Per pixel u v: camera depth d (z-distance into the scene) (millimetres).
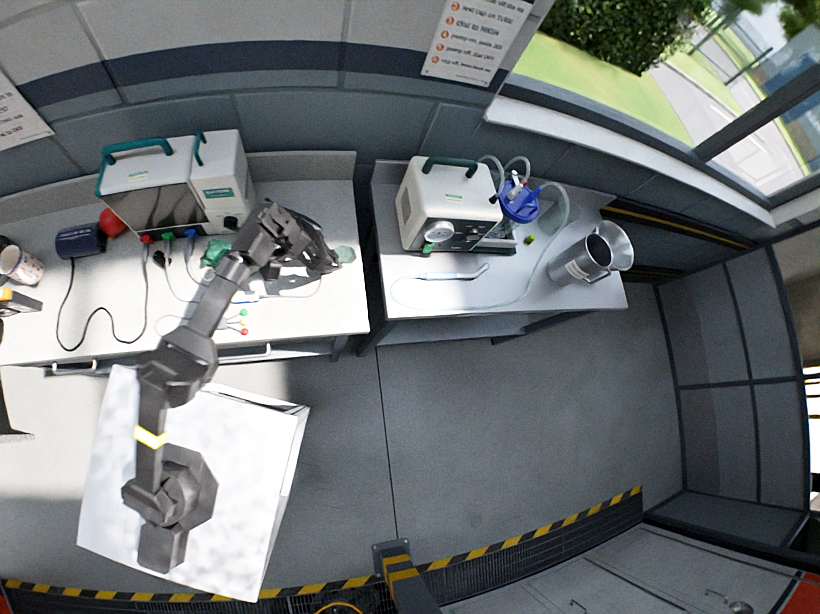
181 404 388
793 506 1030
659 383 1977
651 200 930
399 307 743
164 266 642
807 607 503
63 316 585
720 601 813
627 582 1217
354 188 857
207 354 420
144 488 430
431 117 610
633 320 2013
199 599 1219
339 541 1405
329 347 1239
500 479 1607
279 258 554
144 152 468
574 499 1674
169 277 633
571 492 1678
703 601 866
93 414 1275
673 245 1355
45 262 591
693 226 1070
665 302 2044
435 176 612
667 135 738
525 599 1345
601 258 739
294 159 671
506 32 388
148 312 631
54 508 1140
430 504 1517
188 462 592
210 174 485
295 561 1349
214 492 592
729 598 800
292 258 711
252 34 368
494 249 806
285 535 1365
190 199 531
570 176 826
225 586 564
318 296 711
